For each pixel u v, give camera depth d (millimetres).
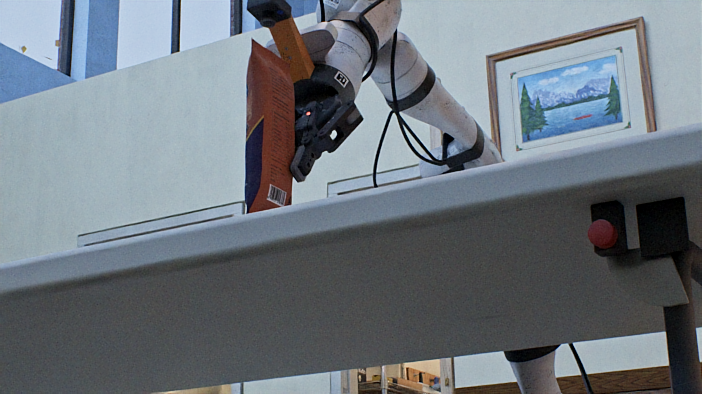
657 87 3413
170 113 5824
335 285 1227
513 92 3635
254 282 1209
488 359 3460
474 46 3765
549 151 3527
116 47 7962
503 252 1117
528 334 1486
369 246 1089
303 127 1263
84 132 6096
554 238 1075
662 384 3178
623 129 3422
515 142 3592
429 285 1235
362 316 1370
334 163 5243
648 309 1362
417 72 1511
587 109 3497
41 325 1385
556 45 3589
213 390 8243
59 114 6227
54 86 7357
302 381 5031
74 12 7837
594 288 1260
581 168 962
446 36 3829
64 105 6225
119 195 5855
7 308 1299
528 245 1096
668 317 959
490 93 3659
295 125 1288
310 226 1083
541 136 3553
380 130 5164
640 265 975
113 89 6070
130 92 6003
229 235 1128
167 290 1235
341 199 1075
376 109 5204
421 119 1559
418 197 1033
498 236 1066
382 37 1426
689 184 936
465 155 1600
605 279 1224
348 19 1386
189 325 1400
